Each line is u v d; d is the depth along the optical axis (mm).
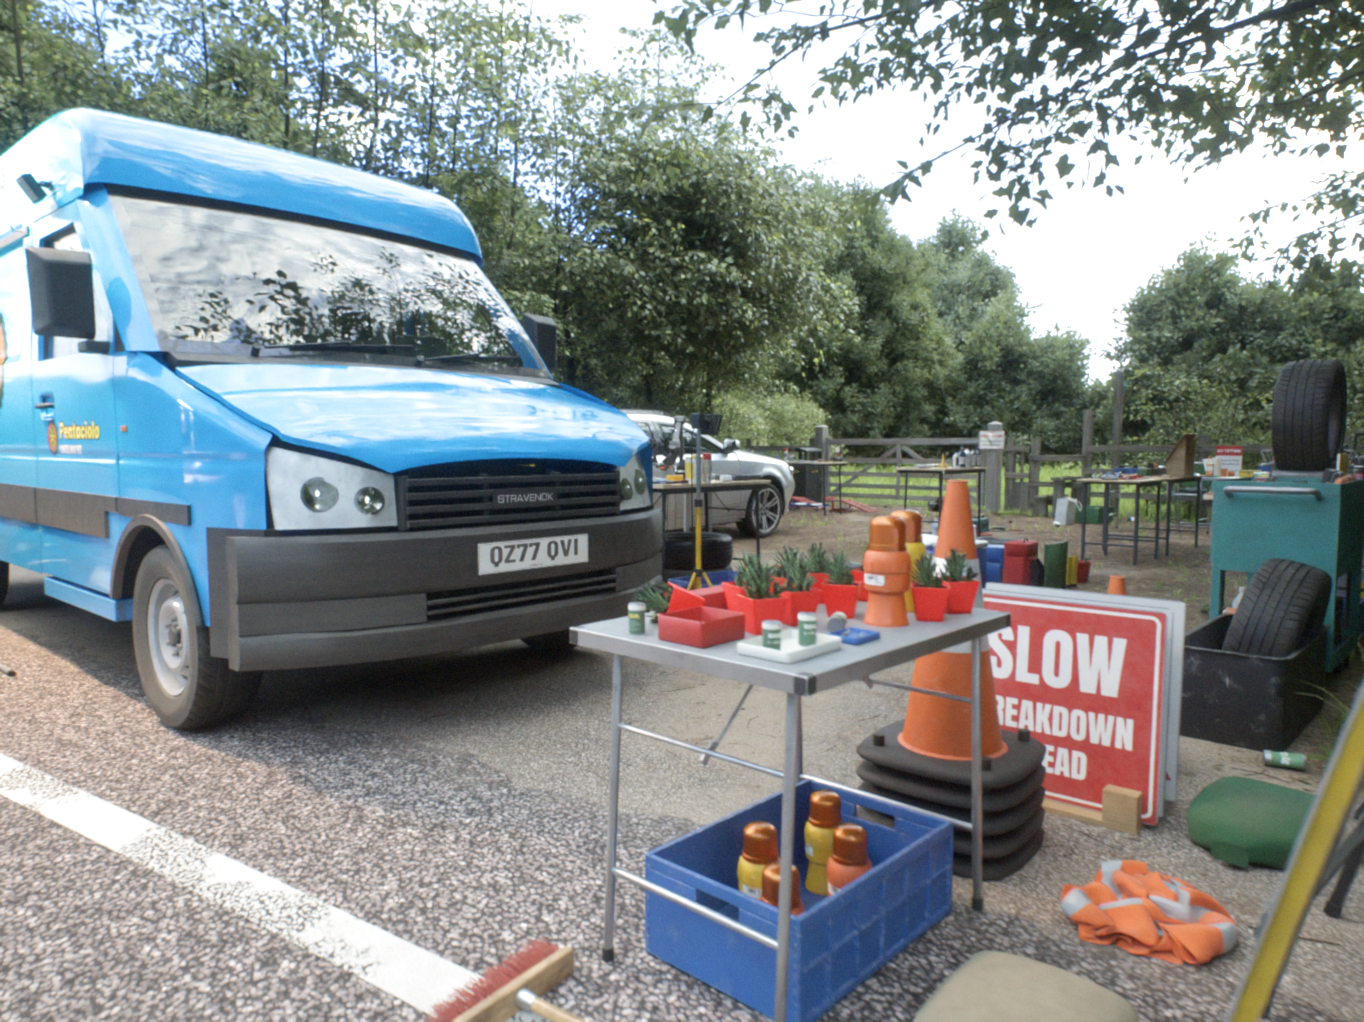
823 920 1728
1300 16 6361
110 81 11027
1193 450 9404
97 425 3727
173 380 3223
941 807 2375
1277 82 10193
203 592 3145
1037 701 2787
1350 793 1066
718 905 2114
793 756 1606
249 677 3379
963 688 2410
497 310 5034
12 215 4569
